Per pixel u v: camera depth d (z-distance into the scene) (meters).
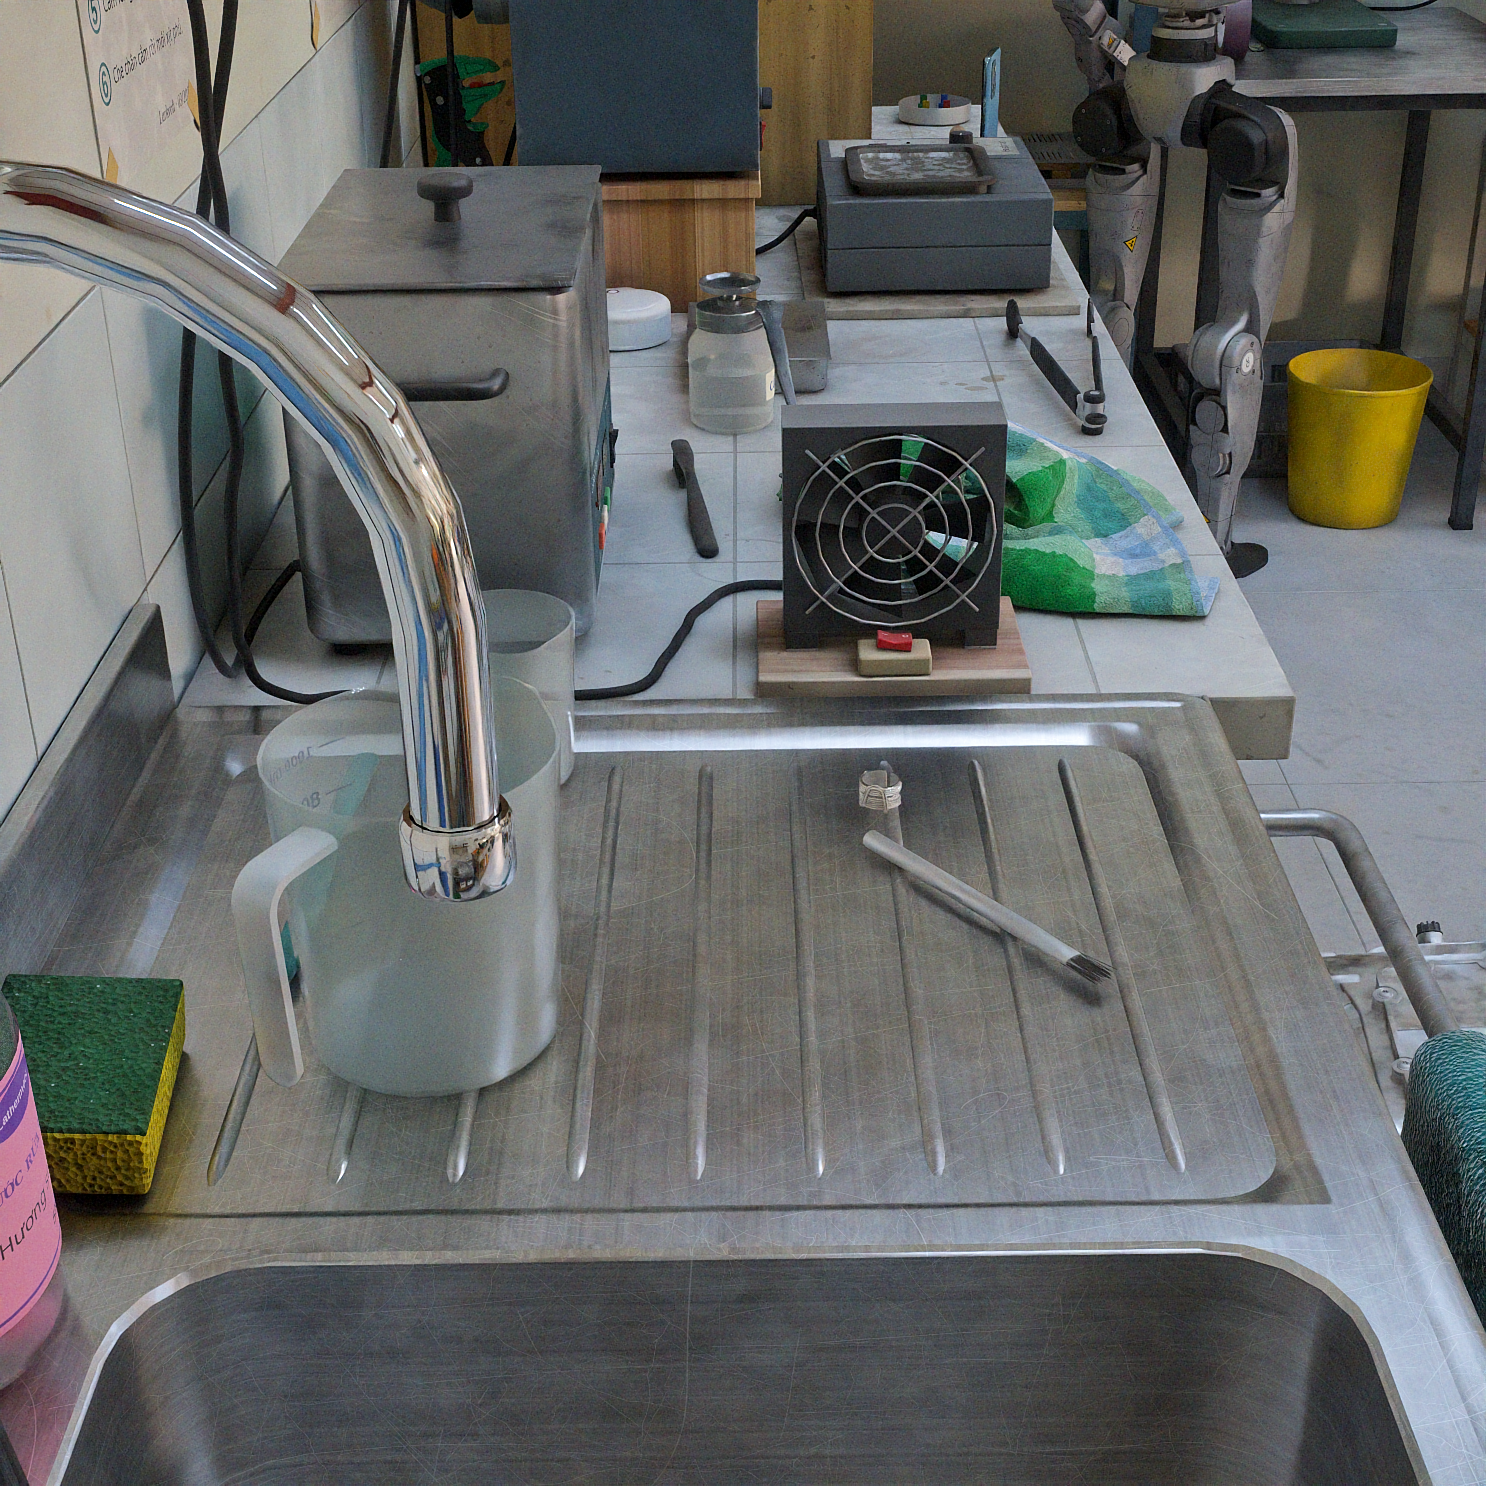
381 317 1.136
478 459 1.172
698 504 1.414
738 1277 0.762
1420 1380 0.698
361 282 1.131
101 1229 0.774
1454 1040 0.887
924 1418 0.789
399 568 0.420
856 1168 0.807
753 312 1.536
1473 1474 0.663
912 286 1.835
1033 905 0.969
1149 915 0.960
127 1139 0.783
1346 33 3.311
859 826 1.034
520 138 1.777
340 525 1.190
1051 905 0.969
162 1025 0.840
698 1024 0.886
